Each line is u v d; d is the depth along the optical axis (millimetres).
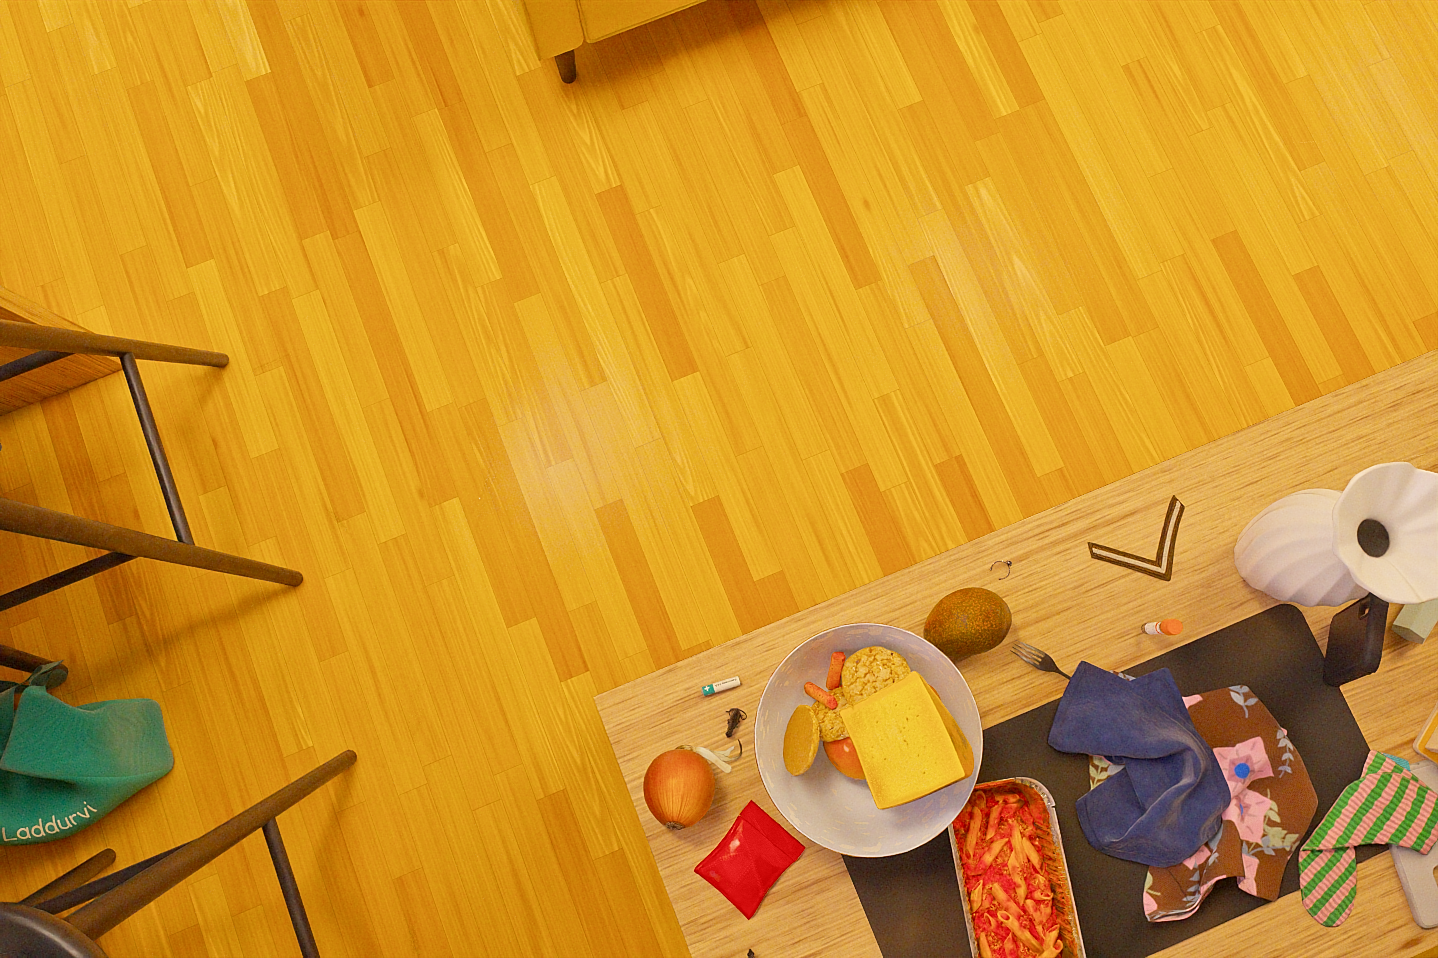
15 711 1587
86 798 1534
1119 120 1840
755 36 1871
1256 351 1768
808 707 1073
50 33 1881
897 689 1025
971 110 1845
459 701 1680
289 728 1674
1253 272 1791
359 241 1811
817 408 1756
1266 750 1109
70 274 1805
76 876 1508
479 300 1792
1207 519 1183
